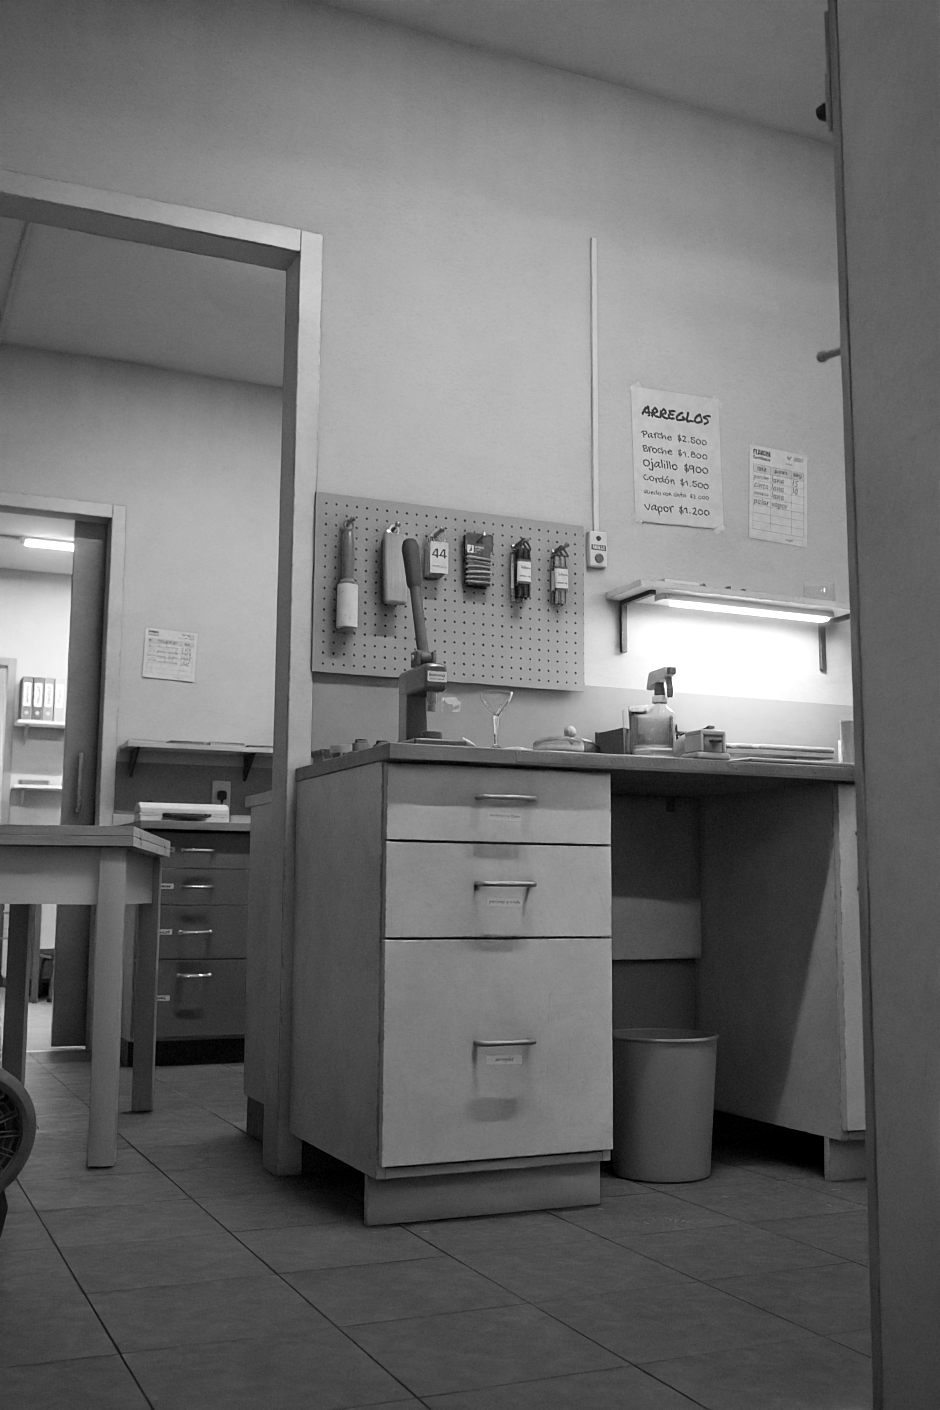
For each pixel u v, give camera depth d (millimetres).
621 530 3533
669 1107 2921
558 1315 1985
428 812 2605
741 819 3320
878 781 1329
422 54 3468
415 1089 2526
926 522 1290
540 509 3443
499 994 2618
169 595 5624
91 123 3092
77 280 4908
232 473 5798
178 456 5712
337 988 2751
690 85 3704
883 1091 1295
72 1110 3846
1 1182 2257
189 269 4819
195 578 5677
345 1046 2686
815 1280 2174
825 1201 2744
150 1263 2250
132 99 3139
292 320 3277
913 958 1270
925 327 1307
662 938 3397
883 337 1362
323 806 2905
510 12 3401
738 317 3774
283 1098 2987
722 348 3739
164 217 3125
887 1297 1271
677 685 3545
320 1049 2824
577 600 3434
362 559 3211
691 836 3468
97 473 5565
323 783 2914
